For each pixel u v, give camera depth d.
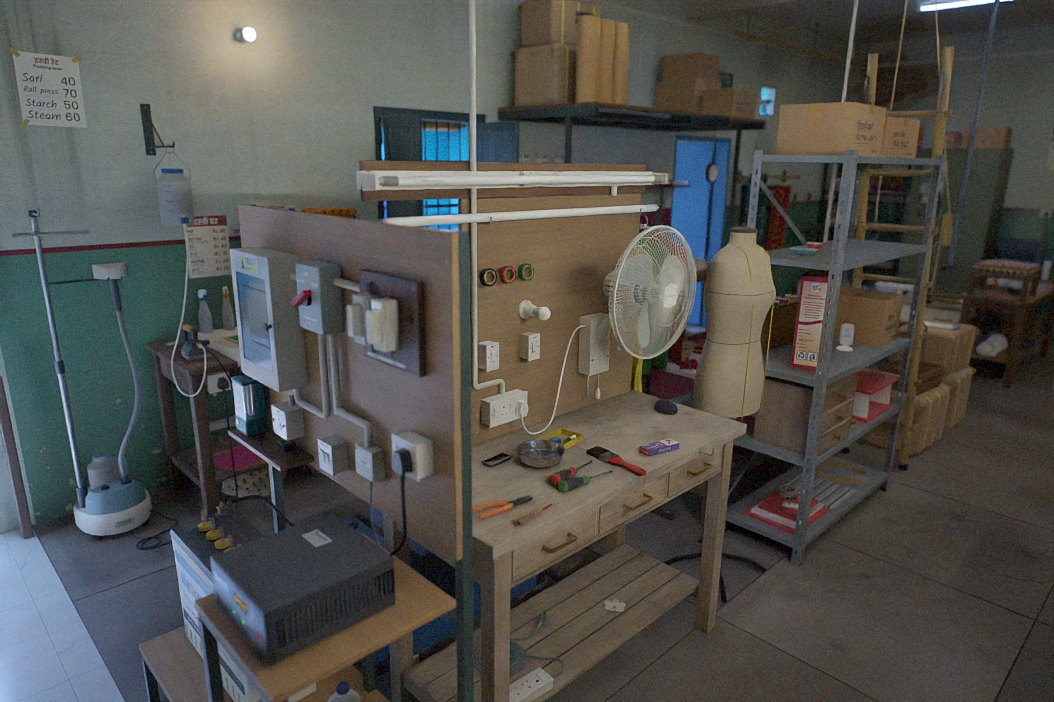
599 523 1.992
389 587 1.532
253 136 3.704
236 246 3.758
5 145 2.984
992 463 4.214
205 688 1.971
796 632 2.660
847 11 6.723
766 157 2.877
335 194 4.102
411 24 4.225
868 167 3.645
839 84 8.441
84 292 3.302
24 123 3.011
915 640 2.625
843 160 2.660
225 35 3.506
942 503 3.701
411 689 2.159
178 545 2.048
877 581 2.995
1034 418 4.987
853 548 3.251
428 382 1.515
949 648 2.584
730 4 5.757
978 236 7.549
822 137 2.759
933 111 3.367
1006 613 2.793
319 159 3.989
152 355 3.572
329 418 1.894
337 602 1.456
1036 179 7.496
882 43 8.333
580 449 2.209
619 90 4.507
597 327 2.467
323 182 4.034
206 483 3.298
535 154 5.161
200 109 3.495
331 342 1.752
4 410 3.058
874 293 3.553
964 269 7.701
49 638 2.563
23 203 3.068
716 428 2.403
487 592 1.742
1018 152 7.567
